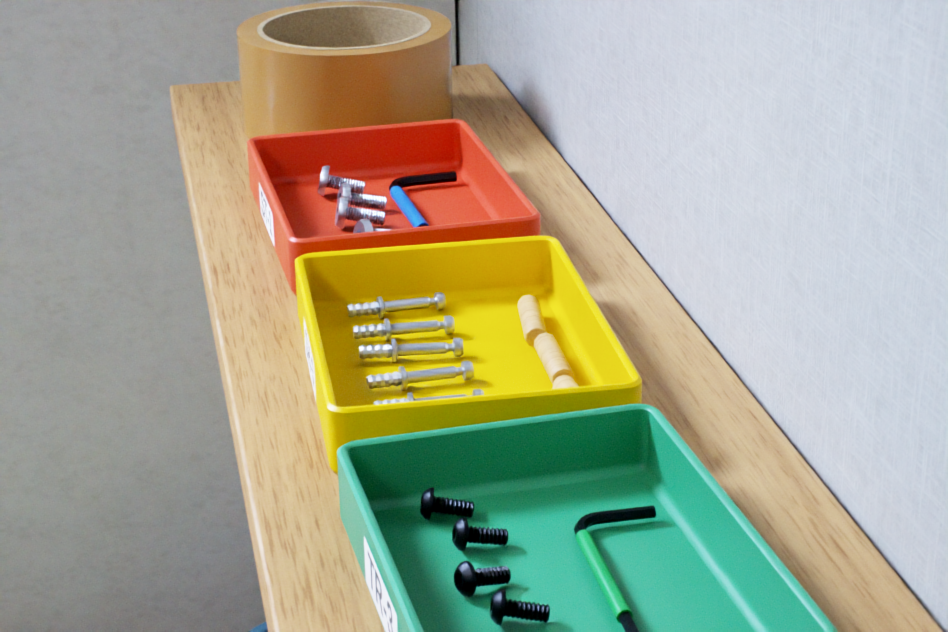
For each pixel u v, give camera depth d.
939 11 0.444
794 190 0.550
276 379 0.612
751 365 0.604
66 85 1.022
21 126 1.026
